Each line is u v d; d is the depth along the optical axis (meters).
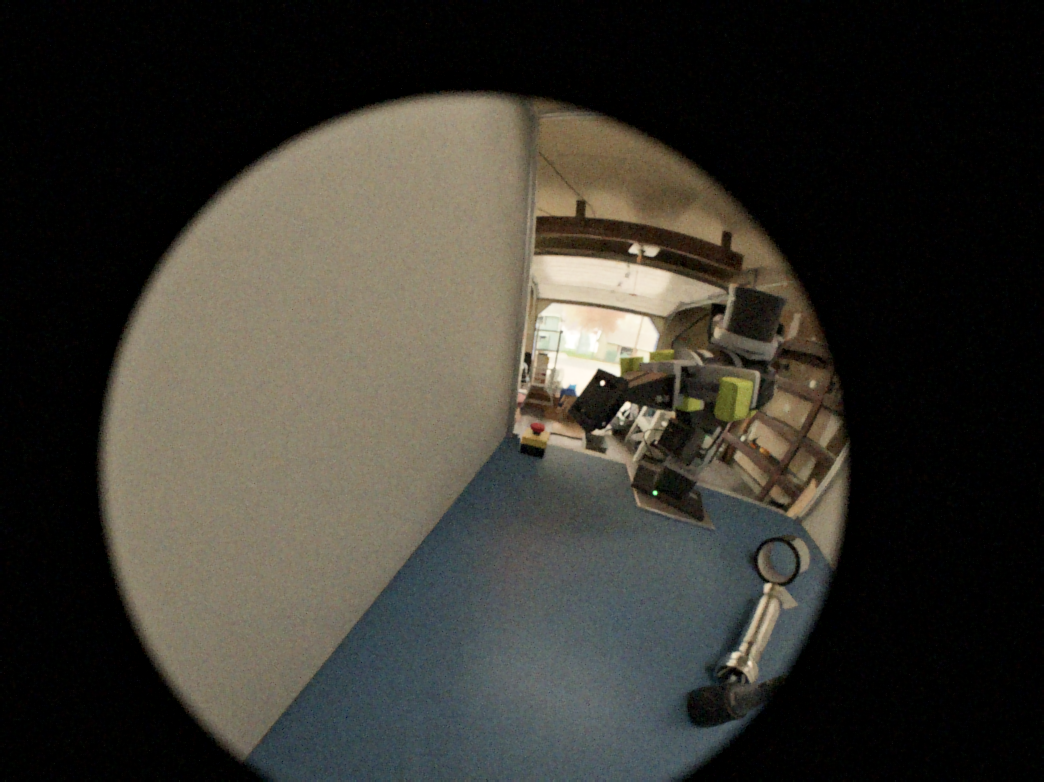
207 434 0.068
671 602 0.220
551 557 0.298
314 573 0.147
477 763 0.105
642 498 0.397
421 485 0.274
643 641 0.186
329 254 0.089
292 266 0.075
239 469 0.086
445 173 0.123
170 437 0.051
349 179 0.069
